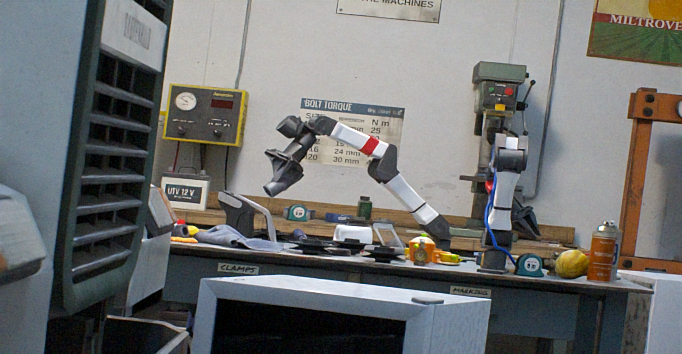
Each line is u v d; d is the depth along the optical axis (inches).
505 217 219.63
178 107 313.02
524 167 217.40
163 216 160.58
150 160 145.66
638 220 307.59
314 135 237.64
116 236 143.84
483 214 315.56
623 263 306.01
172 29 324.70
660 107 306.03
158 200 162.32
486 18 324.30
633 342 256.57
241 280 162.97
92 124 148.57
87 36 108.76
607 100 324.18
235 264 217.07
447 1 324.35
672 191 324.14
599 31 324.01
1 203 93.67
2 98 106.71
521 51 324.27
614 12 323.97
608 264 221.30
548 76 324.25
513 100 304.94
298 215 300.28
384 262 217.76
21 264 92.26
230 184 324.68
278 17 324.56
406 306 154.90
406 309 154.89
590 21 324.18
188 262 217.12
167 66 324.72
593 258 221.48
